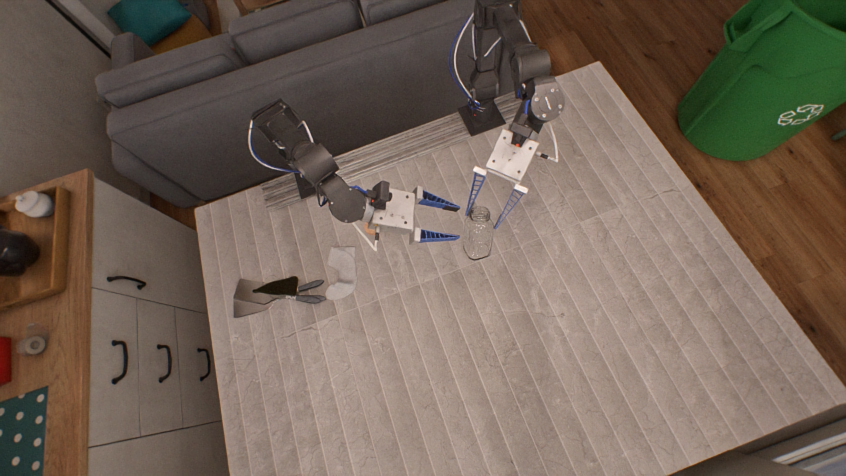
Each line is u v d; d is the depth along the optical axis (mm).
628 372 923
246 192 1229
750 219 1822
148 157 1589
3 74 1587
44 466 973
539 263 1044
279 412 971
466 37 1554
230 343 1050
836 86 1403
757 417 862
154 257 1522
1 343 1084
